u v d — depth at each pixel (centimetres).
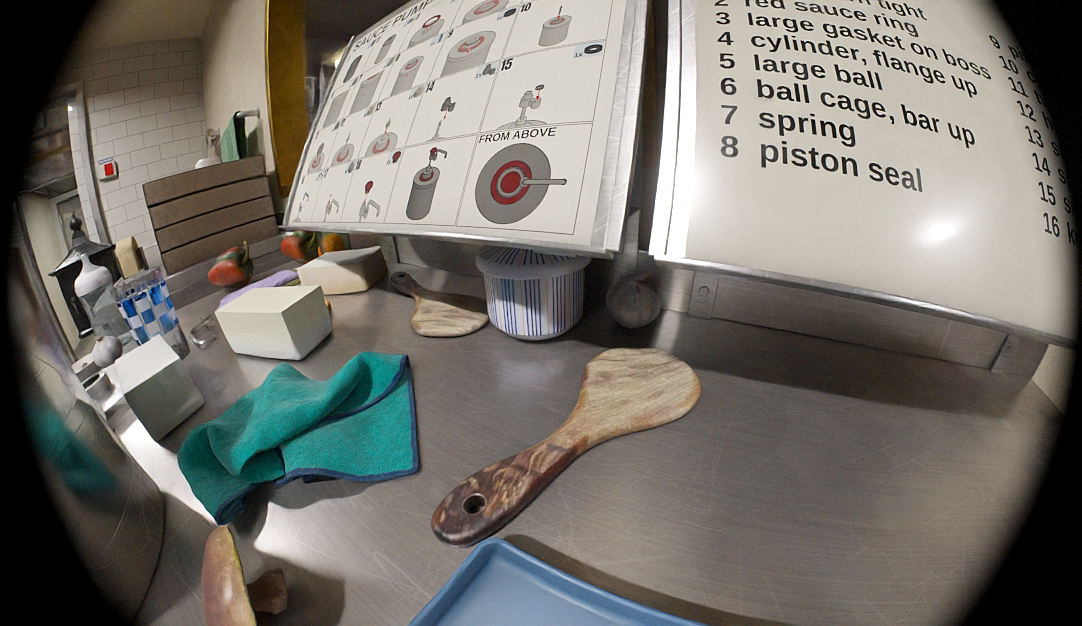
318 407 15.5
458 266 42.6
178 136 107.4
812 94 10.3
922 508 7.2
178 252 46.5
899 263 8.4
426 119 21.9
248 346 23.1
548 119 16.8
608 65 15.4
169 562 5.7
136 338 17.1
